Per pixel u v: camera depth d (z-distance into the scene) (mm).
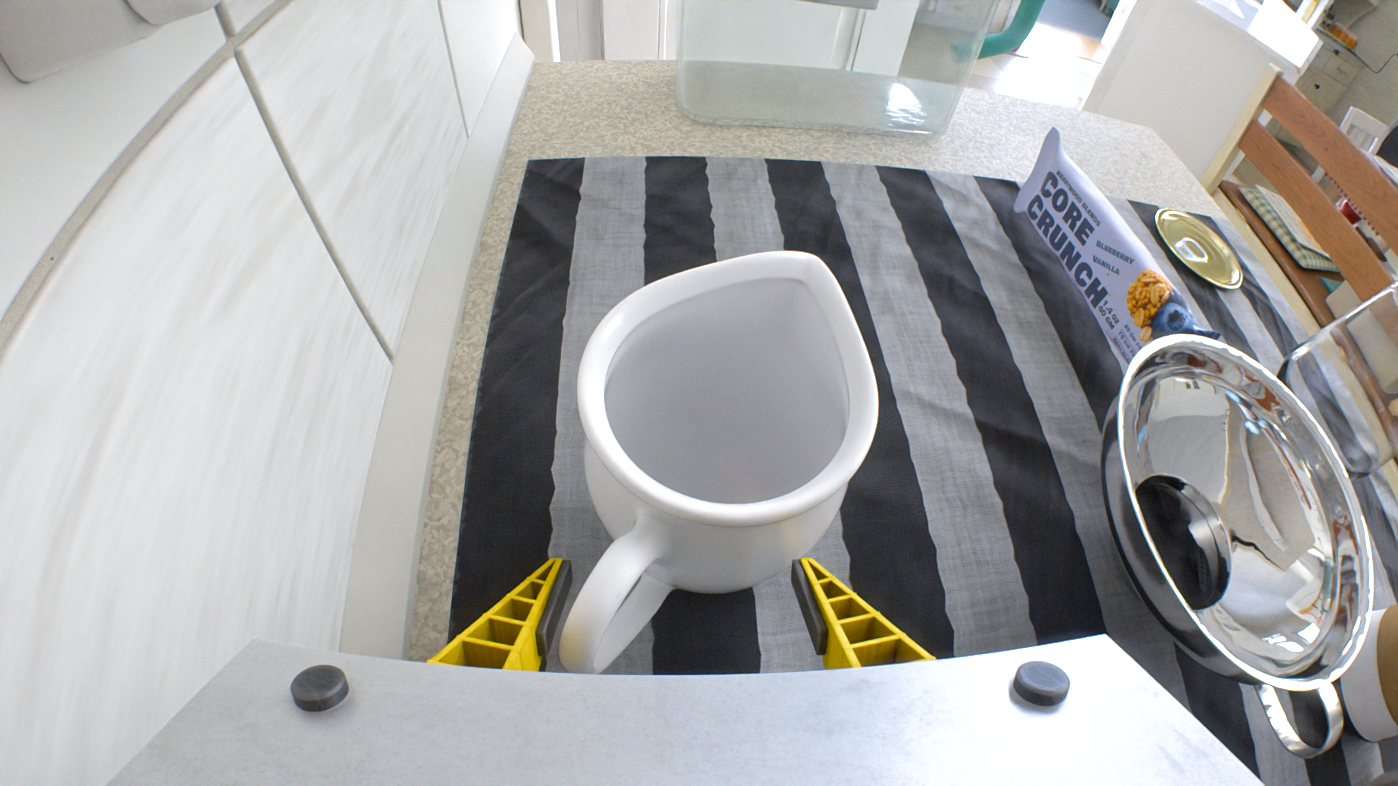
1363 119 1188
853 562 204
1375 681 145
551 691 53
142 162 75
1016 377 257
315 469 146
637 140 335
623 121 347
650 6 1022
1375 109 2151
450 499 206
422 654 175
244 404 114
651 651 182
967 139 374
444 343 233
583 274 269
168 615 82
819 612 119
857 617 112
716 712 52
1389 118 2065
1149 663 185
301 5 119
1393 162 2078
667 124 347
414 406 208
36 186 53
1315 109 901
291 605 127
